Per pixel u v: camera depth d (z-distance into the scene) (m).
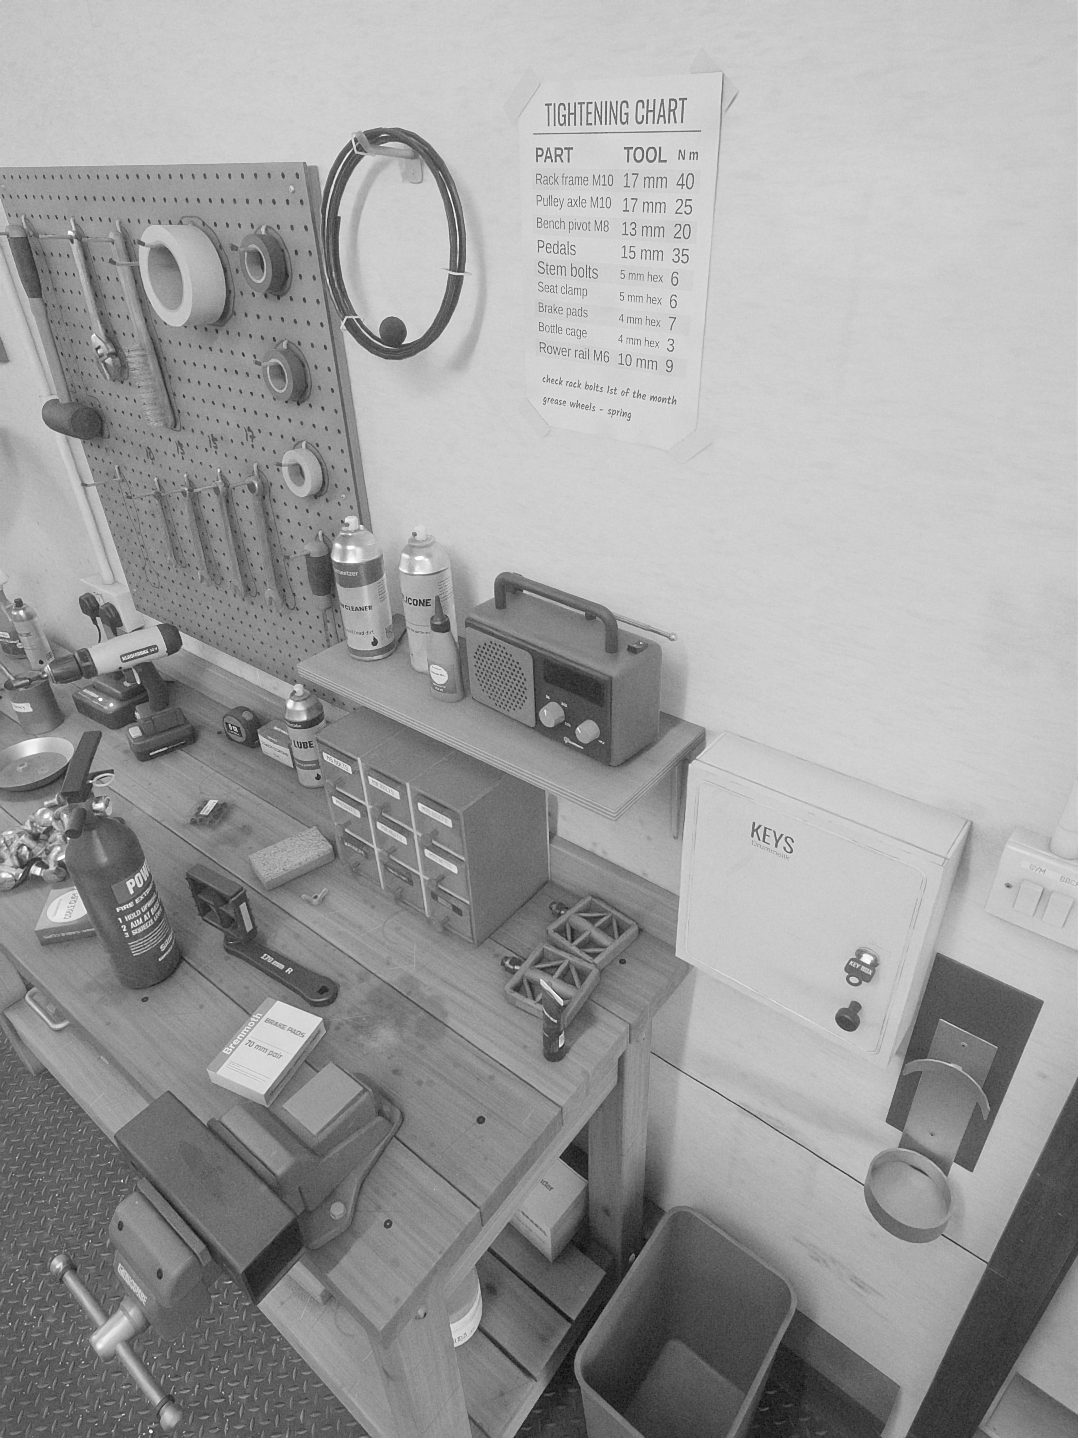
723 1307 1.429
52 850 1.329
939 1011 0.968
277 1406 1.519
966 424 0.689
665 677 1.004
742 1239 1.454
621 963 1.152
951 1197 1.034
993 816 0.825
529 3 0.757
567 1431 1.475
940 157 0.623
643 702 0.912
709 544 0.886
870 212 0.665
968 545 0.728
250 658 1.575
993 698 0.773
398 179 0.926
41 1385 1.561
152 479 1.501
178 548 1.556
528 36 0.771
